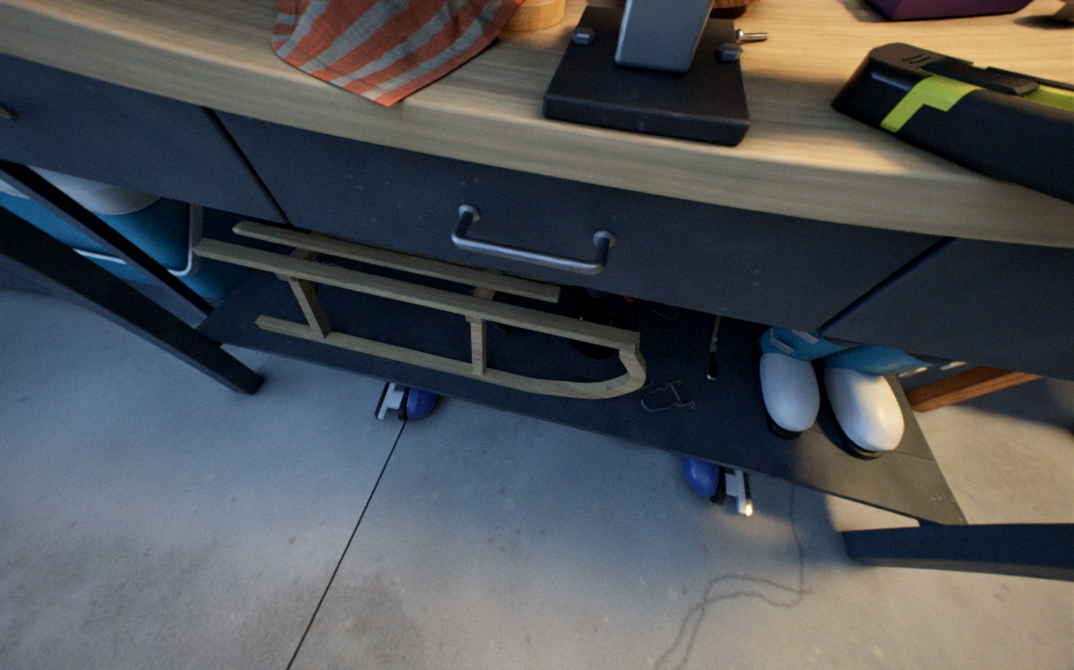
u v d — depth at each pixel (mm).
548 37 252
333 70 204
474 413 975
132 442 906
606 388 694
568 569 785
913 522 881
